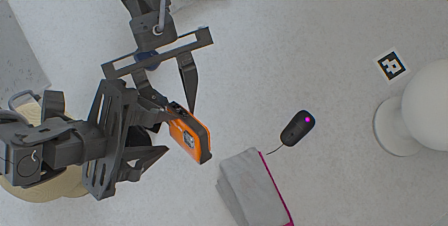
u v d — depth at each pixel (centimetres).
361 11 97.4
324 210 93.4
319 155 94.4
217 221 93.1
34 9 97.1
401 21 97.3
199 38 57.1
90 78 95.7
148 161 56.9
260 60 96.2
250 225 91.1
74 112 95.0
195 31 55.1
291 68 96.0
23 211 93.0
